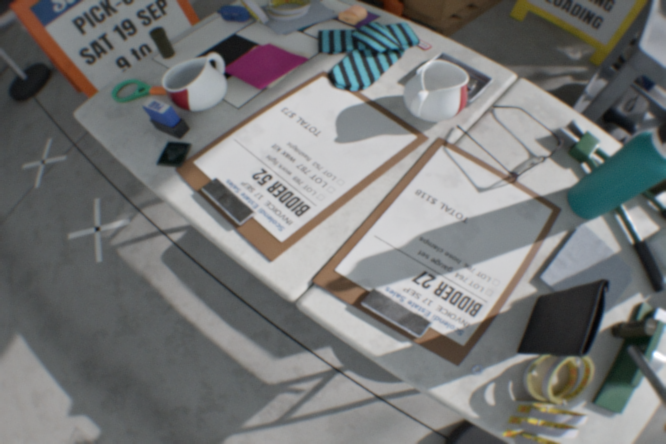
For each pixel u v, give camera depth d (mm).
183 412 1080
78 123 1498
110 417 1055
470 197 541
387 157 564
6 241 1290
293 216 532
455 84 571
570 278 491
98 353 1142
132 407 1076
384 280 500
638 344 419
